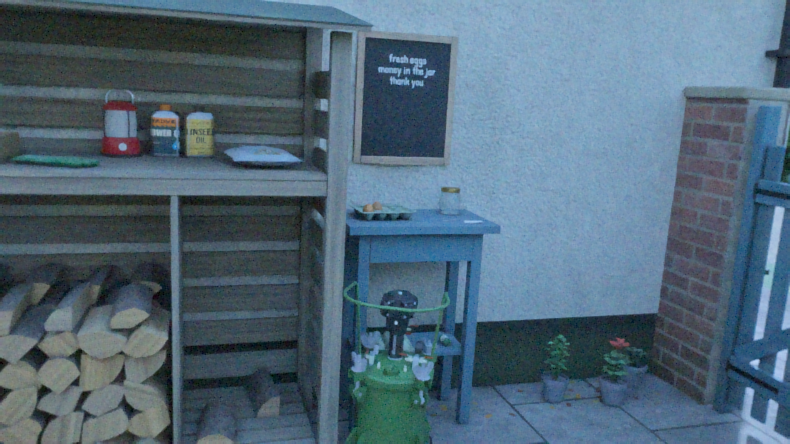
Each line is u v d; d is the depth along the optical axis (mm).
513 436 2503
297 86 2416
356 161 2550
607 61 2784
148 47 2253
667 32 2835
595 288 2992
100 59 2220
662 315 3082
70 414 1930
